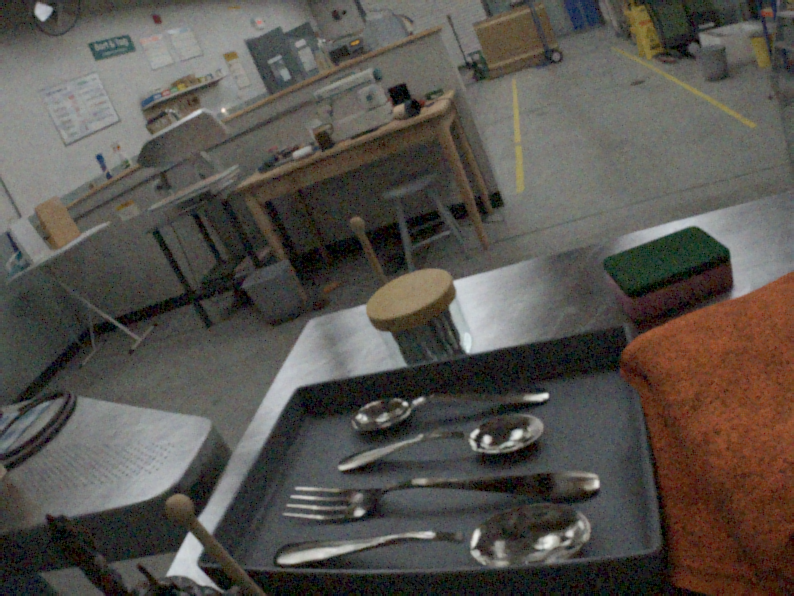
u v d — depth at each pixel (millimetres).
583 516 242
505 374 374
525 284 485
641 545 226
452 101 2718
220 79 7381
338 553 283
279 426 397
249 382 2608
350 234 3603
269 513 349
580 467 283
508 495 287
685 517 205
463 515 288
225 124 3376
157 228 3184
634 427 290
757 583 172
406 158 3276
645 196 2651
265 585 279
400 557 278
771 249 373
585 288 440
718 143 2868
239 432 2245
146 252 4003
